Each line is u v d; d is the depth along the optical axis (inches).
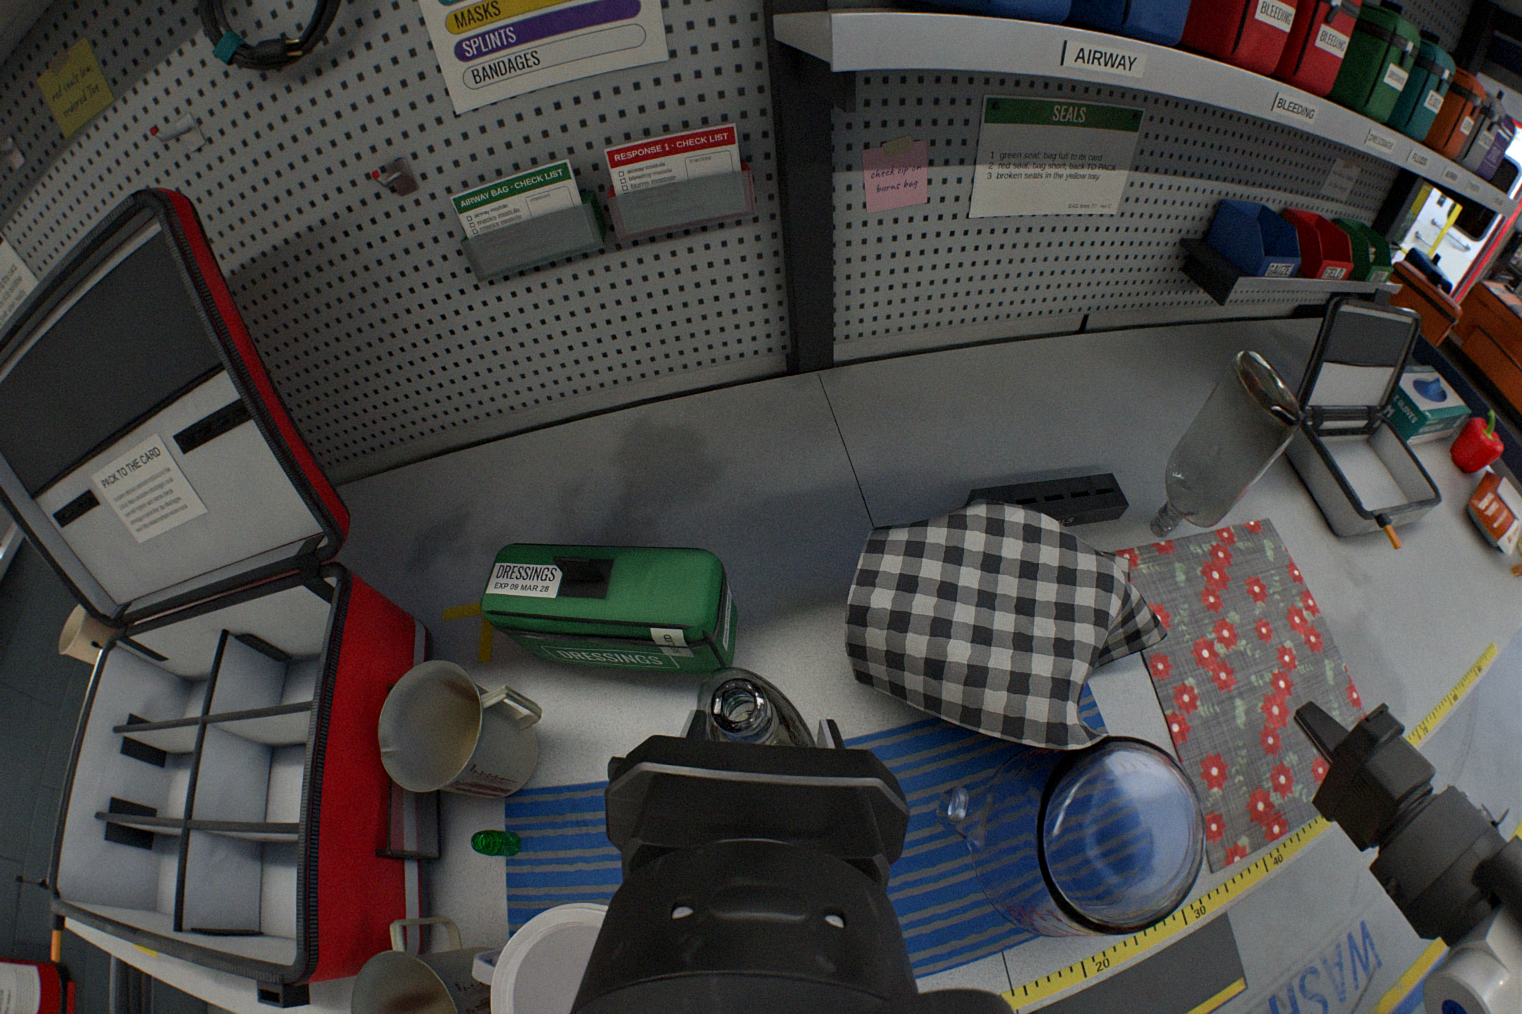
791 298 22.77
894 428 23.06
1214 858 11.25
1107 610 12.56
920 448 22.25
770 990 2.78
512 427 29.72
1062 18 8.73
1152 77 9.37
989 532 14.35
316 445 23.81
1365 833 7.70
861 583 14.12
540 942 8.14
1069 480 19.35
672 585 13.92
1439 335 22.14
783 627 17.99
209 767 11.54
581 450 23.95
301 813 9.08
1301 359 24.69
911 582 13.77
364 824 11.01
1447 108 8.58
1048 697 11.42
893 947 3.72
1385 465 18.39
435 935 11.91
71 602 27.90
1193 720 14.04
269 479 12.92
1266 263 19.70
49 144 6.30
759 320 24.71
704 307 23.51
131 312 8.28
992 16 8.98
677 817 5.76
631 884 4.34
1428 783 6.59
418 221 16.68
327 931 7.96
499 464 23.98
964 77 16.20
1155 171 19.86
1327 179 19.41
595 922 8.22
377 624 14.59
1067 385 24.02
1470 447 16.70
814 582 18.92
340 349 19.91
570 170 15.78
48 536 9.94
